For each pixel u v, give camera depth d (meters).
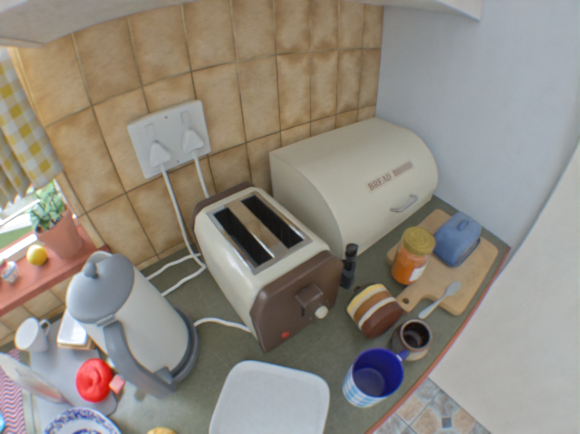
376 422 0.353
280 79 0.573
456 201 0.736
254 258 0.485
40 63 0.257
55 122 0.328
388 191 0.603
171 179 0.549
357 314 0.454
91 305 0.281
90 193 0.439
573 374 0.435
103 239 0.508
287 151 0.638
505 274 0.614
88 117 0.366
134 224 0.544
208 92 0.491
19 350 0.399
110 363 0.425
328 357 0.452
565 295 0.448
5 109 0.214
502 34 0.393
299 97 0.635
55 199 0.418
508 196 0.575
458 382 0.934
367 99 0.789
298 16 0.495
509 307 0.627
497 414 0.757
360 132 0.716
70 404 0.326
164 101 0.446
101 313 0.276
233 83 0.512
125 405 0.364
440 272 0.552
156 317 0.357
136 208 0.528
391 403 0.374
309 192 0.574
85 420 0.305
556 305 0.477
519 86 0.426
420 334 0.454
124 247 0.554
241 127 0.588
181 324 0.439
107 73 0.347
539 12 0.291
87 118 0.366
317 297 0.374
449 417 0.942
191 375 0.425
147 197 0.533
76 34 0.272
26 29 0.130
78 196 0.424
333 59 0.624
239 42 0.463
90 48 0.302
